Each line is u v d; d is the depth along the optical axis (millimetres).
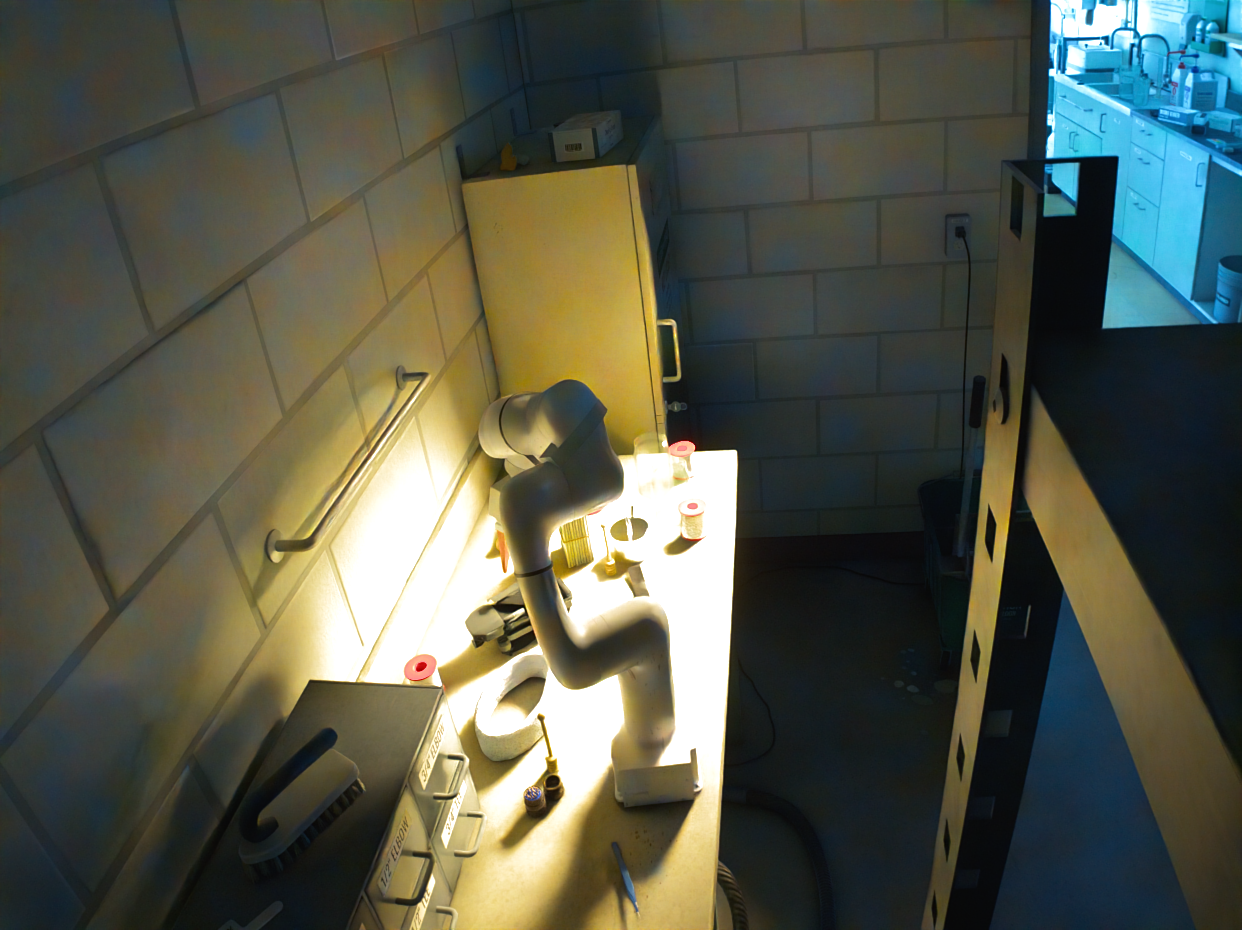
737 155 2443
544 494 1062
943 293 2527
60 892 716
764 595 2924
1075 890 1811
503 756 1279
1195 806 127
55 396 764
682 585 1590
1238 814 113
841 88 2306
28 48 721
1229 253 3968
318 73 1287
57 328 768
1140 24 5581
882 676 2518
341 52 1358
